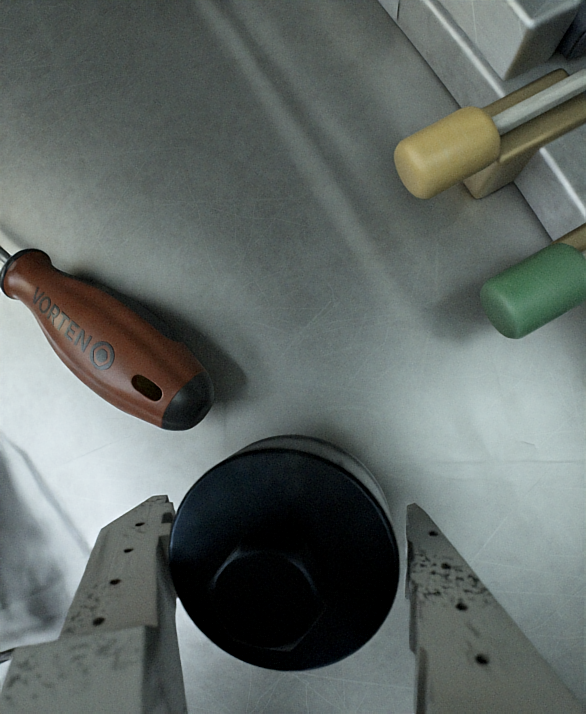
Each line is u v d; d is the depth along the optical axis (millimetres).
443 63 112
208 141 131
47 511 133
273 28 129
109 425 131
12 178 142
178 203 131
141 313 112
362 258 122
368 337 120
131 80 136
